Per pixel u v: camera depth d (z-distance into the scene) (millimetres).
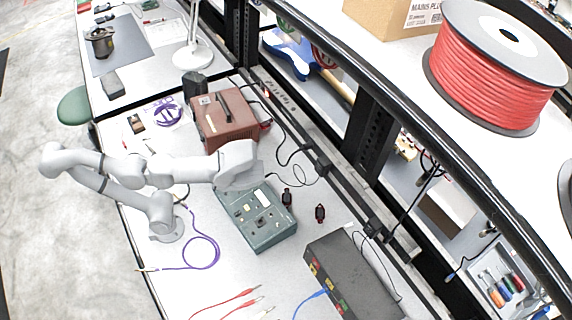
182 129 1298
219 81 1493
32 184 1935
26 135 2199
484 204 315
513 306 910
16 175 1960
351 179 1040
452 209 1050
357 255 923
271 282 957
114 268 1676
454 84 379
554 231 280
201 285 930
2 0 4052
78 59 2837
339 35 461
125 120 1307
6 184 1901
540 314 1067
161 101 1387
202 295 911
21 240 1670
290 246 1035
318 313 906
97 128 1270
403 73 418
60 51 2928
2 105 2394
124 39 1687
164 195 954
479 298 910
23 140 2165
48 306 1457
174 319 856
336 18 495
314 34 469
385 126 868
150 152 1216
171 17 1855
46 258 1634
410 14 443
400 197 1140
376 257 1029
